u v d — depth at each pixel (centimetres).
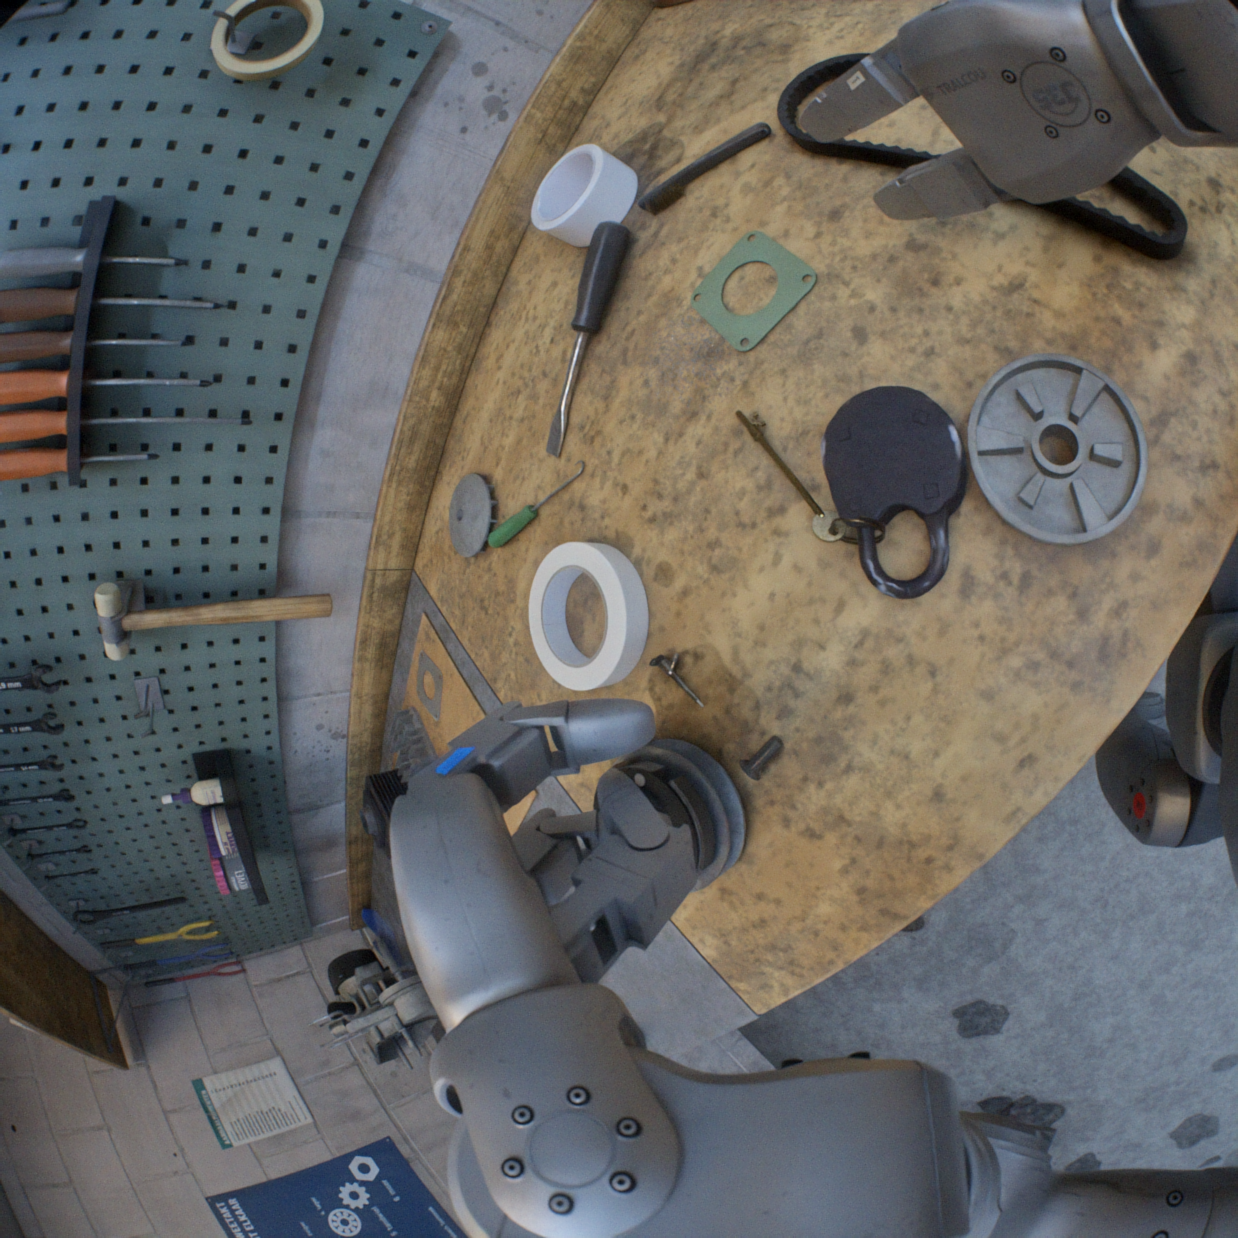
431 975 9.5
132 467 31.9
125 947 59.1
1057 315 15.6
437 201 37.5
